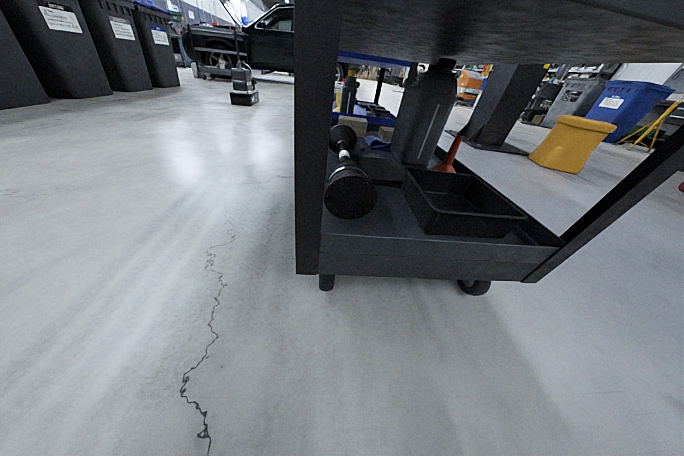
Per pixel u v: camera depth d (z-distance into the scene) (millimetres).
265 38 4371
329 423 304
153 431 273
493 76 1820
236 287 472
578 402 357
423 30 321
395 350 401
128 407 288
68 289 415
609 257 736
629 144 4111
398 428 308
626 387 384
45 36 1472
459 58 556
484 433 312
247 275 502
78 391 294
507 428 319
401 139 693
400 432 304
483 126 1912
